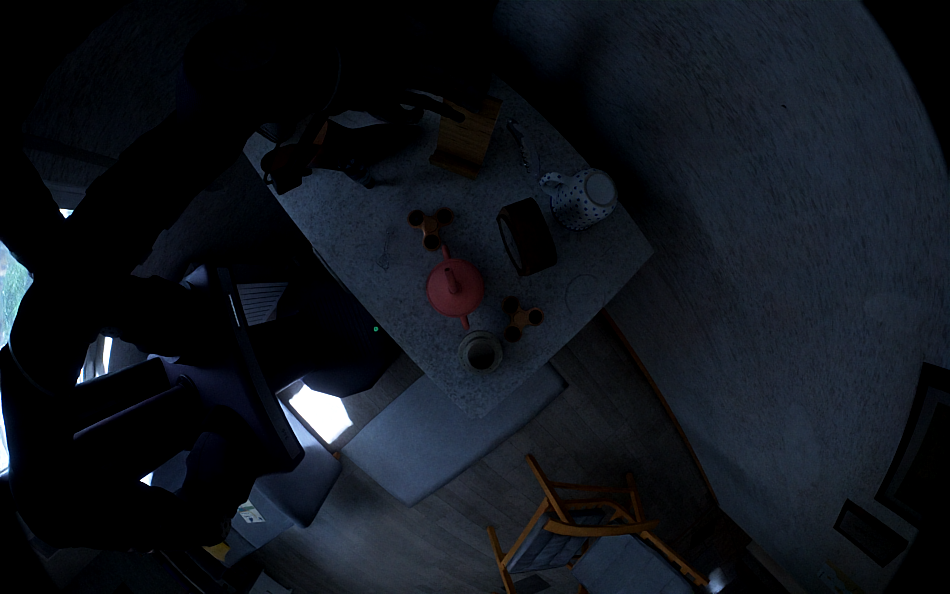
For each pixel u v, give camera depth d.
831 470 0.263
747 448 0.752
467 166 0.428
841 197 0.127
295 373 0.976
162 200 0.106
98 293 0.072
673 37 0.204
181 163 0.113
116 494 0.085
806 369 0.326
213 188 0.511
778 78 0.119
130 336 0.242
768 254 0.322
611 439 1.534
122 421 0.211
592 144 0.568
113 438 0.179
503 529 1.591
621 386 1.494
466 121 0.357
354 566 1.622
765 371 0.481
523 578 1.677
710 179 0.352
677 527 1.699
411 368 1.442
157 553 0.876
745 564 1.848
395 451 1.490
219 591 1.235
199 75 0.068
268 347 0.863
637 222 0.653
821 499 0.303
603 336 1.456
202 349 0.390
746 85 0.170
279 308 1.134
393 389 1.452
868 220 0.093
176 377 0.408
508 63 0.532
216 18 0.184
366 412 1.463
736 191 0.315
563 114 0.559
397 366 1.438
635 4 0.198
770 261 0.325
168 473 0.733
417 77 0.253
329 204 0.434
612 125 0.465
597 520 1.219
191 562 1.230
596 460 1.548
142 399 0.322
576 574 1.176
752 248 0.353
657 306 0.865
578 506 1.217
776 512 0.645
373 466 1.499
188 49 0.056
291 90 0.125
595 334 1.453
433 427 1.478
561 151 0.436
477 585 1.672
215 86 0.079
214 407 0.412
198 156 0.123
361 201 0.436
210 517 0.252
